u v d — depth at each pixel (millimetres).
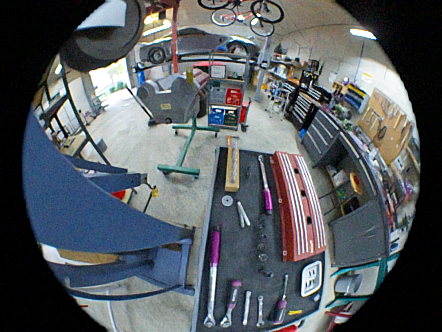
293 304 129
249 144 1865
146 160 1517
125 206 91
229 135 1918
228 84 4552
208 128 1757
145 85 621
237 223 341
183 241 784
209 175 1442
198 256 860
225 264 257
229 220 347
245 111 2084
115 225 71
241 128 2125
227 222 342
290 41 2227
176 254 705
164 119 881
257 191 418
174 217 1081
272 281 212
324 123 1309
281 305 131
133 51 1739
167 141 1793
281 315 96
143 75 4451
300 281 191
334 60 903
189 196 1248
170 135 1895
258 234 319
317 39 981
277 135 2127
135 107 2822
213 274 220
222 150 540
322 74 1491
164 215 1079
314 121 1566
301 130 2147
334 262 635
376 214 298
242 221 339
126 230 88
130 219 98
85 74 1324
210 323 102
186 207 1165
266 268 244
